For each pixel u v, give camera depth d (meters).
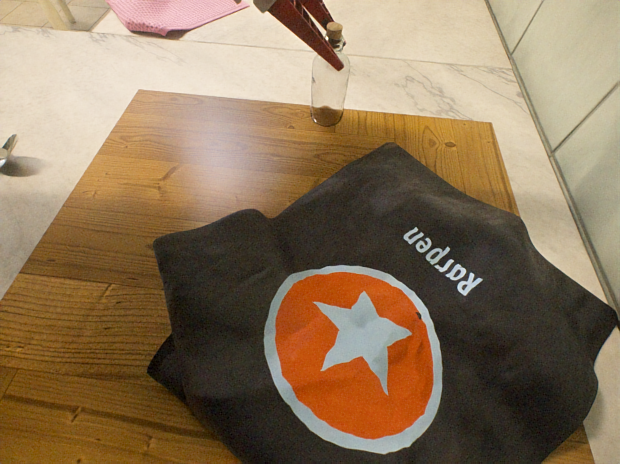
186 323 0.190
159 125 0.359
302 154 0.340
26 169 0.320
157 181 0.315
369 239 0.276
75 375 0.221
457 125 0.372
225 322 0.193
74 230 0.283
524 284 0.236
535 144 0.359
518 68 0.432
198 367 0.180
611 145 0.278
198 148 0.341
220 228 0.232
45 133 0.349
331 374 0.190
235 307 0.199
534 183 0.328
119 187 0.310
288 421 0.173
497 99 0.402
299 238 0.282
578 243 0.290
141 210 0.296
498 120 0.380
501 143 0.359
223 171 0.325
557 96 0.352
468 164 0.339
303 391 0.183
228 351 0.188
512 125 0.376
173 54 0.437
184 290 0.197
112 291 0.254
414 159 0.338
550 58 0.370
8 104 0.373
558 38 0.360
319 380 0.187
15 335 0.234
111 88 0.394
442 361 0.229
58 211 0.293
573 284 0.266
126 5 0.467
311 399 0.181
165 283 0.201
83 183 0.312
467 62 0.446
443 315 0.244
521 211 0.308
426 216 0.276
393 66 0.435
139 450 0.199
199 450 0.200
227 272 0.209
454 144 0.355
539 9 0.401
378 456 0.171
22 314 0.242
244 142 0.348
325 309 0.220
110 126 0.357
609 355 0.238
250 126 0.362
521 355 0.217
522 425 0.209
